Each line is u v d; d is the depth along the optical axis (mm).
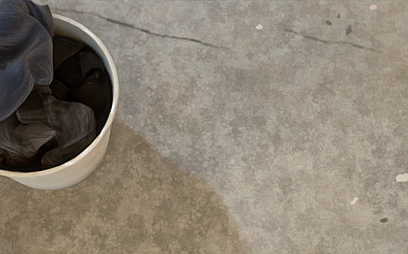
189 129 1245
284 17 1300
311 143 1238
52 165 1066
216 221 1204
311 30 1293
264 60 1278
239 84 1267
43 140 1050
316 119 1250
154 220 1204
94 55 1112
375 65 1275
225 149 1236
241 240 1195
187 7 1305
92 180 1222
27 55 1038
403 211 1207
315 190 1217
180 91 1263
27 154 1069
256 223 1202
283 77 1270
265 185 1219
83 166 1133
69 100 1100
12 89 1023
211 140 1240
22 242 1195
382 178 1222
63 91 1099
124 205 1211
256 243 1194
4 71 1023
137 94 1262
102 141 1119
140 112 1254
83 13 1303
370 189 1217
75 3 1308
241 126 1247
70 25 1116
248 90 1264
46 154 1071
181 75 1271
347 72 1272
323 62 1277
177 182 1221
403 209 1208
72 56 1123
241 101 1258
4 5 1057
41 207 1210
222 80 1269
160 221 1204
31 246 1193
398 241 1194
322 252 1190
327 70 1273
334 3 1307
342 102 1258
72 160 1054
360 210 1208
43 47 1058
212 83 1267
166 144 1238
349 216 1205
